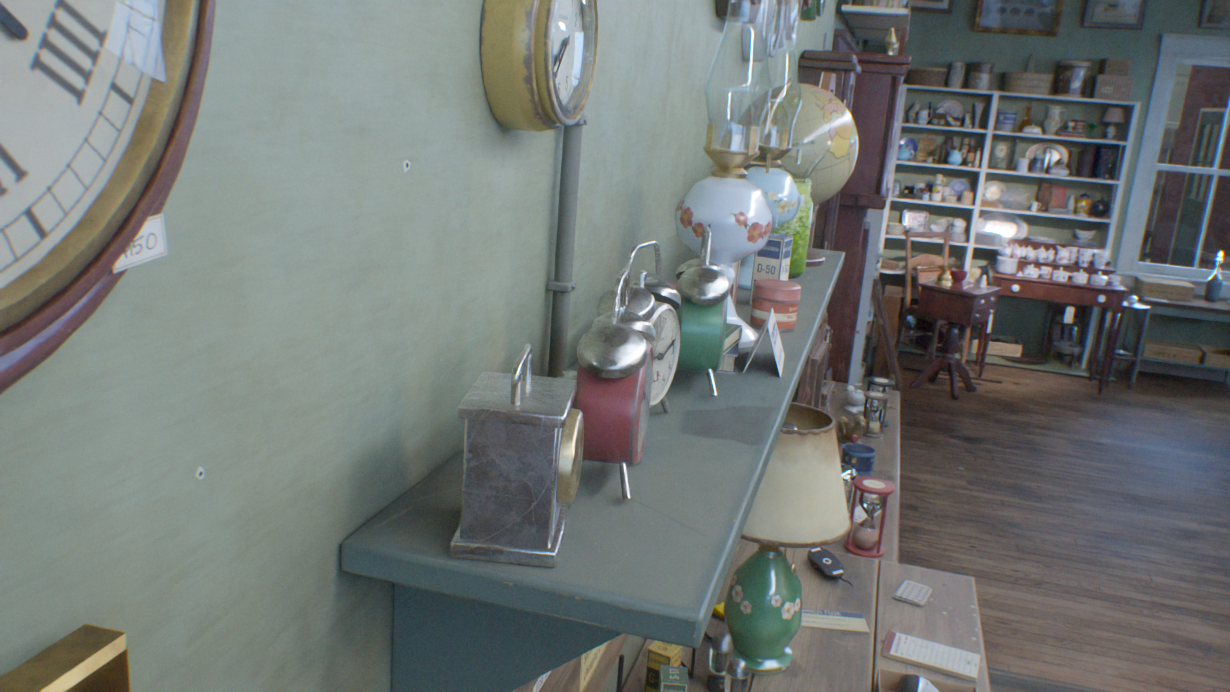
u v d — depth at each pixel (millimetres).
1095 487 5242
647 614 605
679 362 1018
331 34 565
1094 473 5450
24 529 402
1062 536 4592
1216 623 3896
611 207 1190
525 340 958
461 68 735
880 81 3530
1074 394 6989
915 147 7831
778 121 1782
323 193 580
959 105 7753
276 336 554
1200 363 7324
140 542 470
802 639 1867
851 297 3775
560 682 1184
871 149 3588
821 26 3559
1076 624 3801
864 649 1850
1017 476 5310
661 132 1386
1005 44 7587
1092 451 5811
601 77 1077
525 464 629
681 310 999
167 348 469
